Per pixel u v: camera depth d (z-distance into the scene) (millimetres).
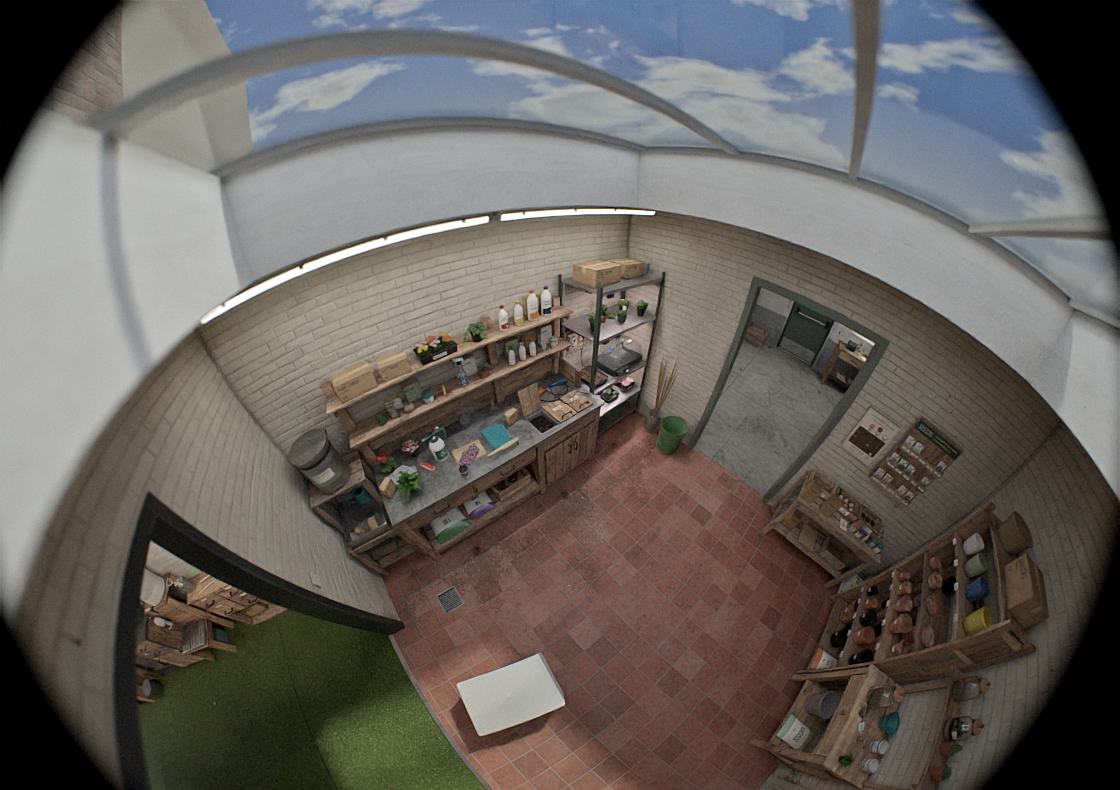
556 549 2342
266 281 737
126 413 278
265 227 574
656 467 2996
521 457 2191
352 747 774
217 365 948
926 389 872
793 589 1691
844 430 1553
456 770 820
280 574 825
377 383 1597
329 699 1054
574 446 2629
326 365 1475
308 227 687
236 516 733
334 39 136
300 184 578
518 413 2453
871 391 1276
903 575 806
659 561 2177
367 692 1205
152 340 165
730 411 3633
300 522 1287
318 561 1233
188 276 265
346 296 1363
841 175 620
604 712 1225
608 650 1620
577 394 2602
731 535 2266
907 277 559
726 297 2072
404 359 1602
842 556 1579
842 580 1412
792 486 2136
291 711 828
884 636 612
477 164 944
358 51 182
